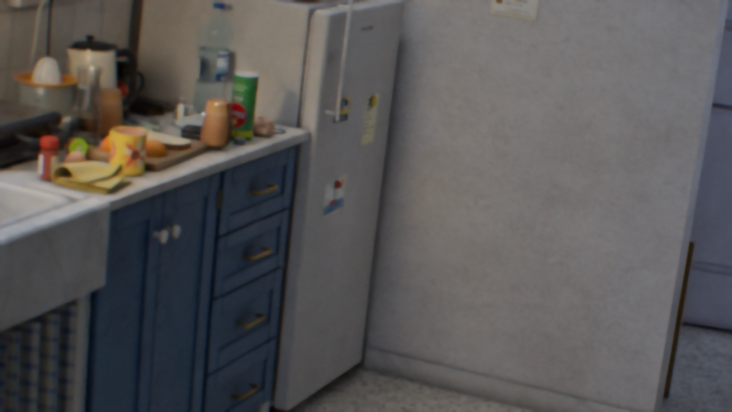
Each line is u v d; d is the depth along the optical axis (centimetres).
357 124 486.3
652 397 512.2
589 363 516.1
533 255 514.0
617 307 509.3
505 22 500.3
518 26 499.3
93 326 369.9
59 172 368.4
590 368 516.4
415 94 514.2
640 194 499.3
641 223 501.1
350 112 479.2
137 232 380.3
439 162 516.7
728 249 625.8
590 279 510.0
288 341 475.9
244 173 427.2
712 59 485.0
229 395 448.4
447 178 517.1
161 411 410.9
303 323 479.0
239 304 441.1
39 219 338.0
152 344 398.3
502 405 523.8
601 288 509.6
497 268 518.5
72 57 418.9
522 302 518.5
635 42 489.4
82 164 370.0
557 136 503.2
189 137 427.5
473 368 528.5
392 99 516.9
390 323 534.0
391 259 528.9
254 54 459.5
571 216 507.4
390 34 495.5
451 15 505.0
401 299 530.9
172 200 392.3
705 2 480.4
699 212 623.3
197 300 418.2
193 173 396.7
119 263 375.1
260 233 444.6
